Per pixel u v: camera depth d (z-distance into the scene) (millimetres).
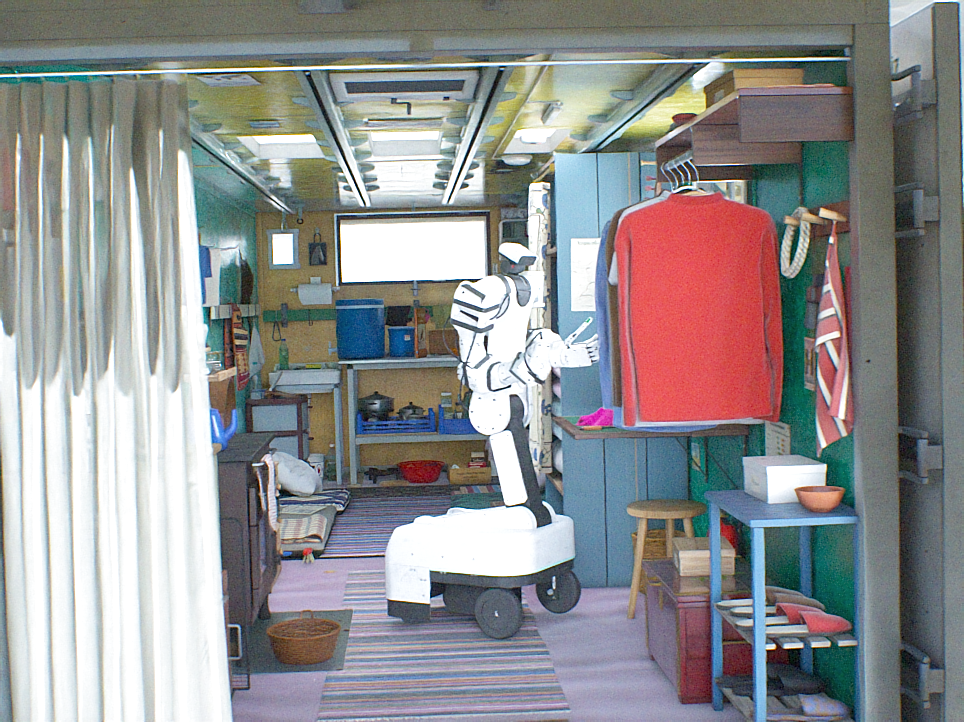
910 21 3545
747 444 4899
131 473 3435
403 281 10019
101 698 3505
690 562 4447
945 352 3422
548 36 3455
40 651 3452
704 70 4206
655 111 5121
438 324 10011
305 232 9995
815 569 4093
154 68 3896
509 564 5020
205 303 4849
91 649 3534
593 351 4800
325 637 4764
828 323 3629
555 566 5208
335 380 9489
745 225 4229
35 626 3447
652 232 4207
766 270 4238
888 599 3556
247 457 4685
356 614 5526
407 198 9115
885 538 3549
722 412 4257
